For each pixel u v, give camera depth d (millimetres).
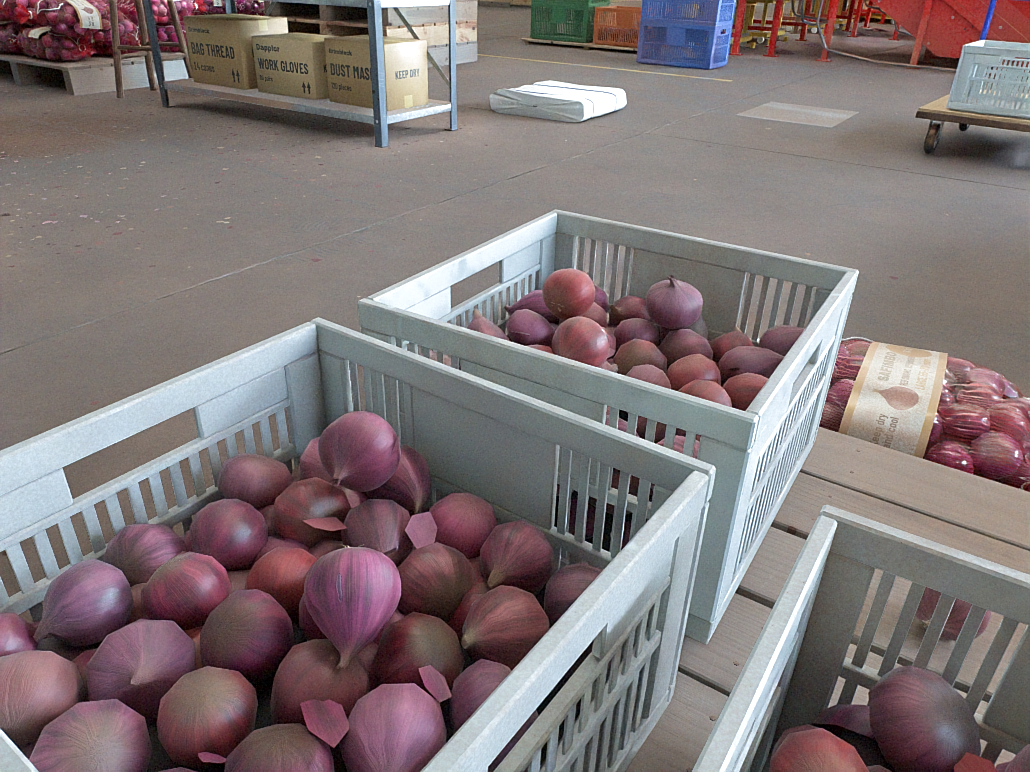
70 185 2560
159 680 470
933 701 445
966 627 466
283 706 455
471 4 5661
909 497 916
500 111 3935
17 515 536
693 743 621
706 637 692
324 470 657
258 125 3513
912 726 438
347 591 453
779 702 515
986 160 3244
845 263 2062
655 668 567
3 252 1985
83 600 502
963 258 2124
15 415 1296
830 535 466
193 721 423
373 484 594
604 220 1015
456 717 448
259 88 3597
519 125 3654
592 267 1055
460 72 5289
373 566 464
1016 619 441
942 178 2939
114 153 2973
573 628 395
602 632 444
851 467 969
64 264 1920
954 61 6690
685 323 881
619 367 861
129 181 2619
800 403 797
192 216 2289
